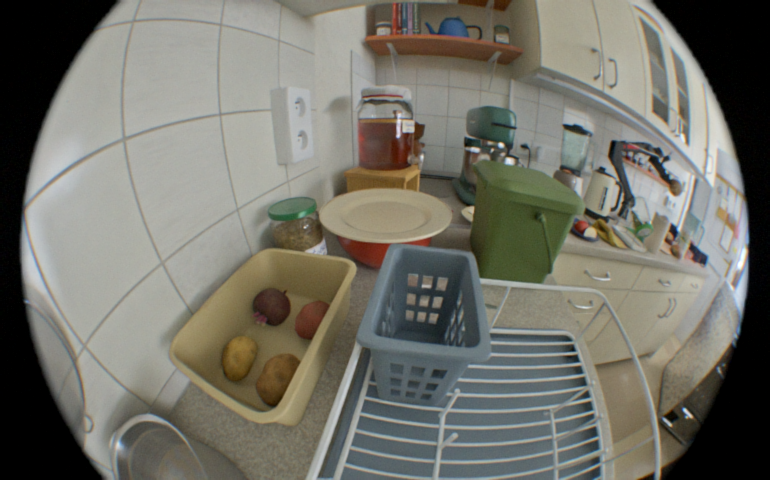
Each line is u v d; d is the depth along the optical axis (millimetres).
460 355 111
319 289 336
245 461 128
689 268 341
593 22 234
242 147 282
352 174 612
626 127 604
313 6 251
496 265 355
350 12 473
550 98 719
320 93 478
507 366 217
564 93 651
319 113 500
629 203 664
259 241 364
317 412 197
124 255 121
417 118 951
